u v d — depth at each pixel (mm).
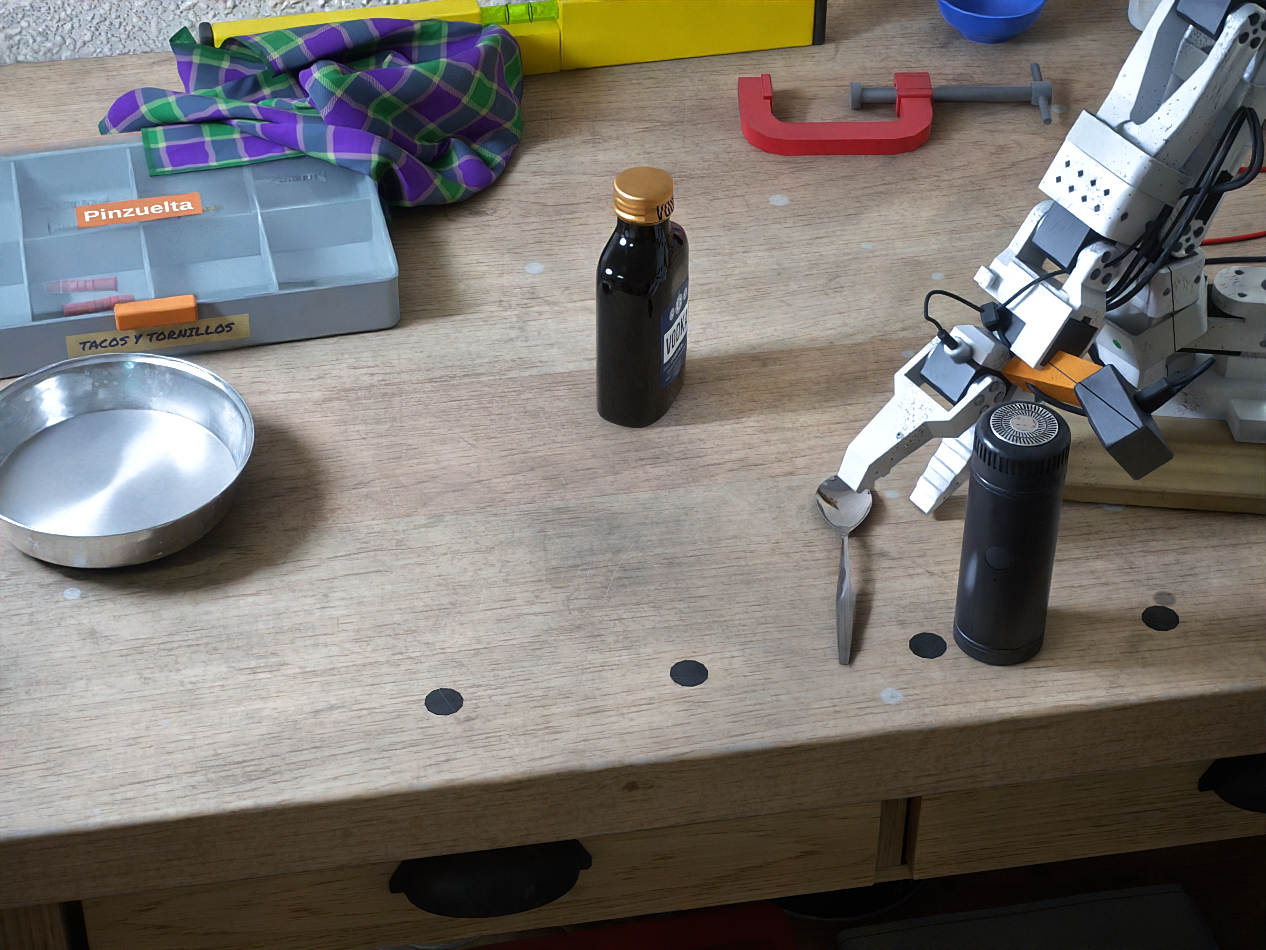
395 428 1523
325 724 1348
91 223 1592
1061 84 1804
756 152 1738
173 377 1501
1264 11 1359
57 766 1324
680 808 1357
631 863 1458
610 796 1343
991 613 1364
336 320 1578
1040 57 1829
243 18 1837
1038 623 1375
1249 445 1499
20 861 1300
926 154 1738
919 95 1759
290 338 1578
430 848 1343
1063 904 2062
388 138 1664
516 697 1364
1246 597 1426
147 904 1414
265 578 1428
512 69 1747
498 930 1472
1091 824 1504
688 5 1797
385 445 1512
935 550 1451
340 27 1736
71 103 1772
